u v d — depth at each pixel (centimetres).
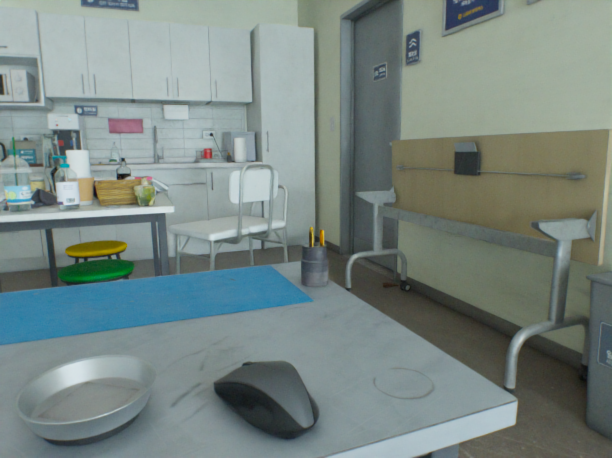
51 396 37.1
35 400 35.6
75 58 363.6
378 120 345.5
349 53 372.6
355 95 377.5
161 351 48.3
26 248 351.0
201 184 394.7
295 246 440.9
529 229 185.5
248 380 35.1
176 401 38.4
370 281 318.3
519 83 203.9
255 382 34.7
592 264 160.4
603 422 140.4
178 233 263.1
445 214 236.3
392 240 339.6
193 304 62.9
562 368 186.5
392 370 43.5
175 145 435.1
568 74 180.3
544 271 199.0
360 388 40.3
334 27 380.1
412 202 263.8
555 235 151.2
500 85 214.6
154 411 36.9
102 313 59.5
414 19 274.4
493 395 38.7
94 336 52.4
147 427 34.7
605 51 165.1
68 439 31.3
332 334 52.4
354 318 57.4
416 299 278.0
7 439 33.1
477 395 38.8
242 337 51.8
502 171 195.9
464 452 135.2
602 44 166.0
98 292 68.7
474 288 242.7
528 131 201.4
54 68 359.2
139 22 377.0
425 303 270.5
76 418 34.1
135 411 34.0
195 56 398.5
